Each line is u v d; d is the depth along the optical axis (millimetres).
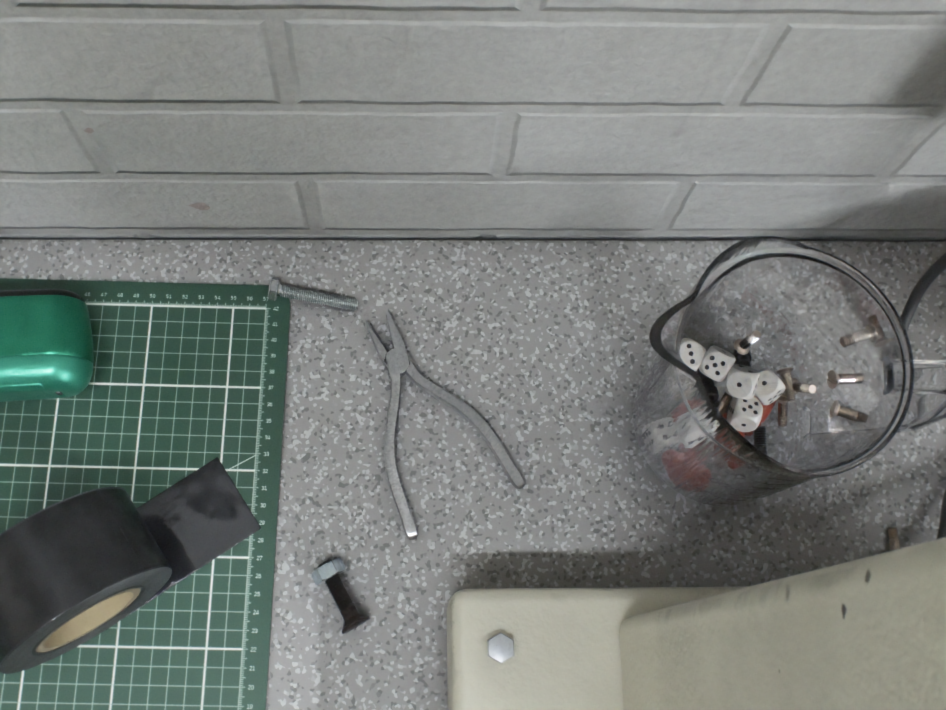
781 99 505
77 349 586
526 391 624
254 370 620
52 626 493
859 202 618
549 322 638
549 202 614
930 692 212
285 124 523
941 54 469
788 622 290
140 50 460
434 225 643
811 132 537
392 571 591
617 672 520
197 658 571
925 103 510
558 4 431
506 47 461
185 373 619
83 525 505
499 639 518
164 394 615
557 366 630
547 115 518
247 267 643
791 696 288
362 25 444
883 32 453
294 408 617
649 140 543
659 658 437
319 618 582
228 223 638
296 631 580
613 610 529
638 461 614
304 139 538
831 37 456
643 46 461
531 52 465
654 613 454
